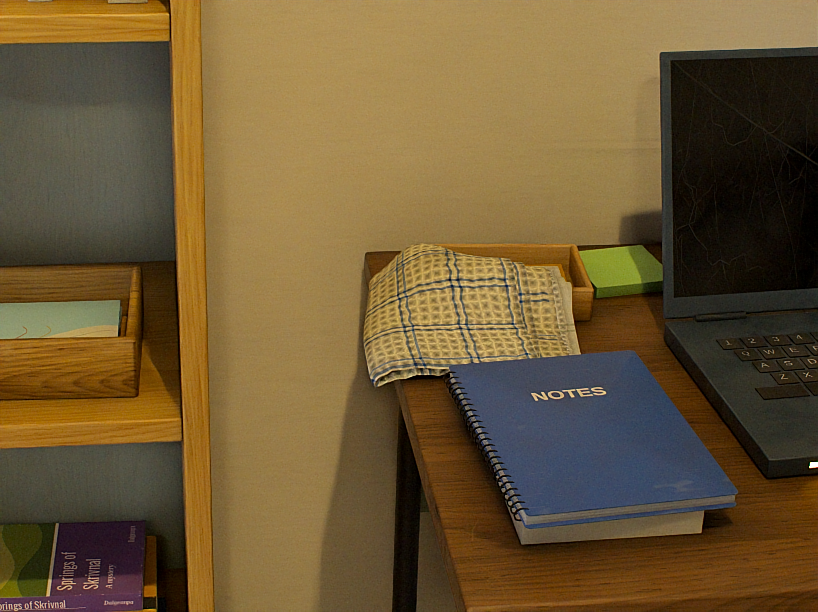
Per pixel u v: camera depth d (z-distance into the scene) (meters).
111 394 1.287
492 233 1.573
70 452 1.588
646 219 1.590
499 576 1.098
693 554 1.127
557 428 1.208
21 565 1.439
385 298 1.403
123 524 1.500
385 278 1.432
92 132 1.454
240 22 1.451
